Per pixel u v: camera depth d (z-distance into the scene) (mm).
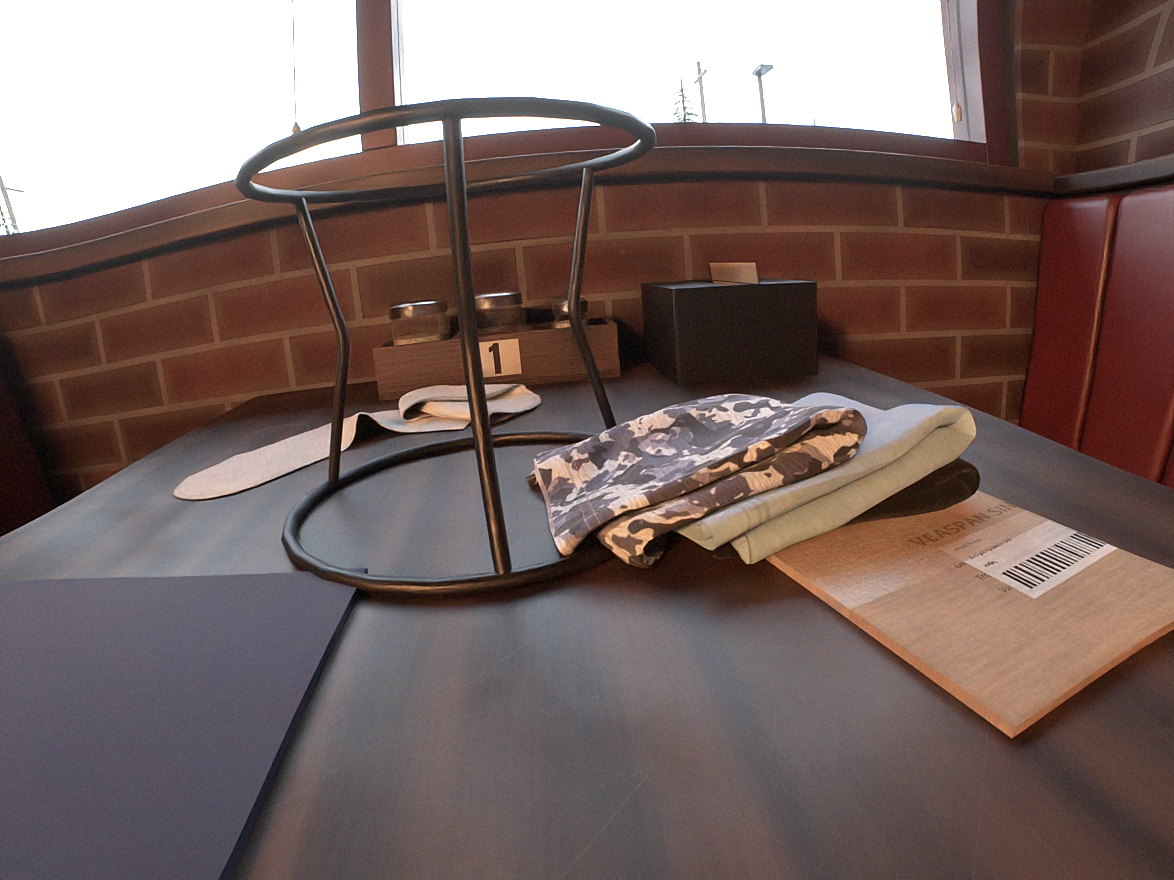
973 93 769
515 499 327
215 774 130
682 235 752
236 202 659
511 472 370
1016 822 102
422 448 414
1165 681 131
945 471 250
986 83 745
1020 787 110
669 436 318
